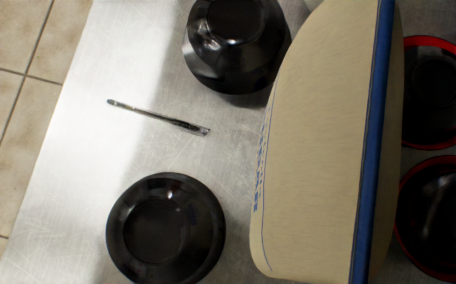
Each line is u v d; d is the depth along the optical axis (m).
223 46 0.506
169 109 0.600
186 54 0.569
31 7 0.868
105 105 0.601
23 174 0.806
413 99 0.495
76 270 0.560
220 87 0.560
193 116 0.598
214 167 0.584
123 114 0.599
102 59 0.613
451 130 0.512
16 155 0.812
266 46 0.513
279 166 0.323
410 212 0.489
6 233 0.786
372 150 0.231
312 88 0.304
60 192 0.579
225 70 0.519
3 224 0.789
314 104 0.297
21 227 0.571
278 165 0.325
